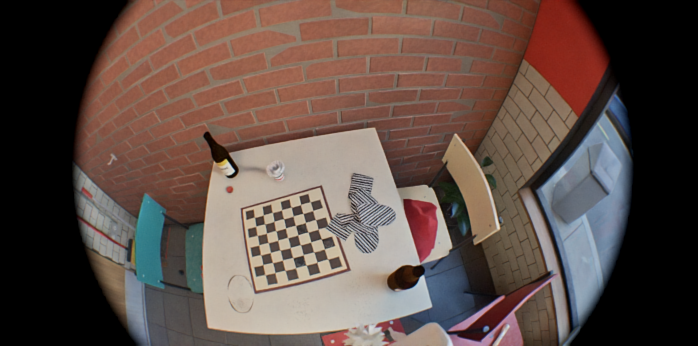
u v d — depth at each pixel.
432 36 0.611
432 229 0.912
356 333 0.259
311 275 0.560
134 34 0.300
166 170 0.857
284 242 0.616
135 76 0.419
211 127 0.743
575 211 1.133
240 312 0.479
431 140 1.094
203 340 0.846
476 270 1.184
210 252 0.582
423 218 0.912
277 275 0.556
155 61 0.426
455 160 0.823
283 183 0.741
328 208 0.683
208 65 0.533
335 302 0.519
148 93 0.502
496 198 1.106
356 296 0.530
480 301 1.052
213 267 0.554
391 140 1.039
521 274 0.841
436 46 0.644
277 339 0.954
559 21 0.374
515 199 0.937
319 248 0.608
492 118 1.020
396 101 0.840
